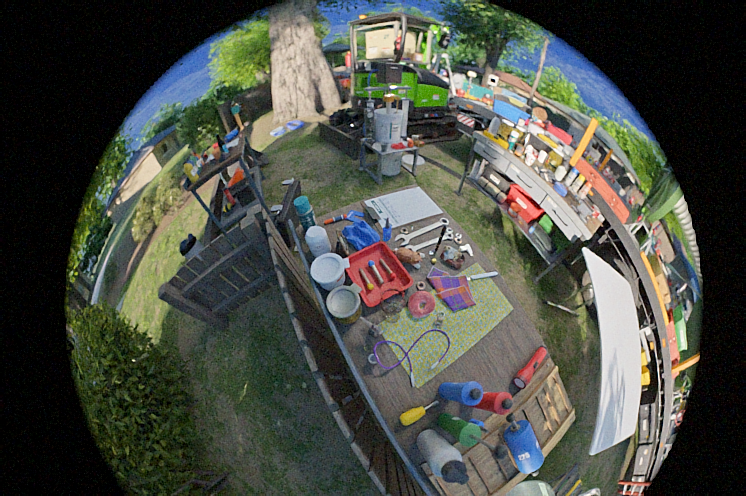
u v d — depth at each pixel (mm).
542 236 1340
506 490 391
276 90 2448
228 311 1329
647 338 804
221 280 1048
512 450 411
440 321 624
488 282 682
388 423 515
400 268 670
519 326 622
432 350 593
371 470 481
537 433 464
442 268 701
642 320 712
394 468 757
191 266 795
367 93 1611
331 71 2694
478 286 675
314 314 1093
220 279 1036
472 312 638
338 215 796
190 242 1332
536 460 355
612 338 606
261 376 1224
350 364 520
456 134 2542
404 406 534
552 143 983
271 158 2379
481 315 634
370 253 713
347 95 3483
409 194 844
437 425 511
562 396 499
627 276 802
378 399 541
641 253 562
